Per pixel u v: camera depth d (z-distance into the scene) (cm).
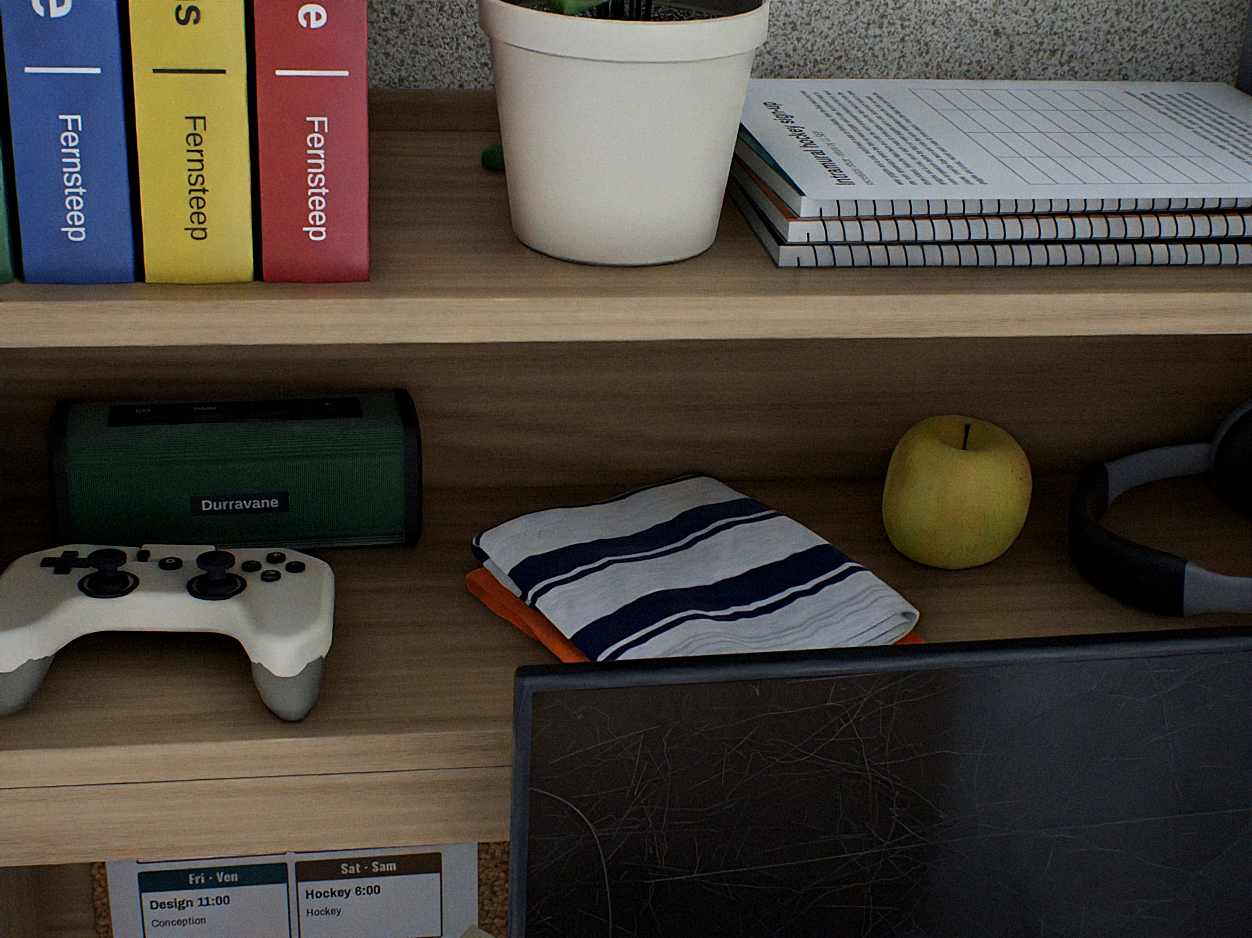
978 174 83.4
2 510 102.8
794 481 110.7
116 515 95.7
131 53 77.2
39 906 114.1
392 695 87.9
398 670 89.9
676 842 81.4
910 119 91.9
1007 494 98.9
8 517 102.1
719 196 82.5
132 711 85.7
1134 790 84.8
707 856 82.0
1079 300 81.2
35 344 75.2
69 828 84.5
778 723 79.8
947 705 81.0
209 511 96.5
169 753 83.7
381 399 100.5
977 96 97.0
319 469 96.8
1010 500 99.1
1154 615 98.2
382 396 100.8
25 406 102.2
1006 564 102.6
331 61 74.3
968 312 80.6
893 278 81.7
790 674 78.9
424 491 107.3
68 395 102.3
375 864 116.9
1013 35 103.2
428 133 98.8
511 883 81.2
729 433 109.1
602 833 80.5
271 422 97.2
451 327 77.5
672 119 78.1
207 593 87.6
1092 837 85.5
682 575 94.3
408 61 99.0
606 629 89.7
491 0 78.2
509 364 105.4
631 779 79.6
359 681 88.9
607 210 79.8
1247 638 82.6
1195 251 84.8
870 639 92.0
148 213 75.8
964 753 82.2
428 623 94.0
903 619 92.8
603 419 107.6
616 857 81.2
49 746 82.9
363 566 99.0
